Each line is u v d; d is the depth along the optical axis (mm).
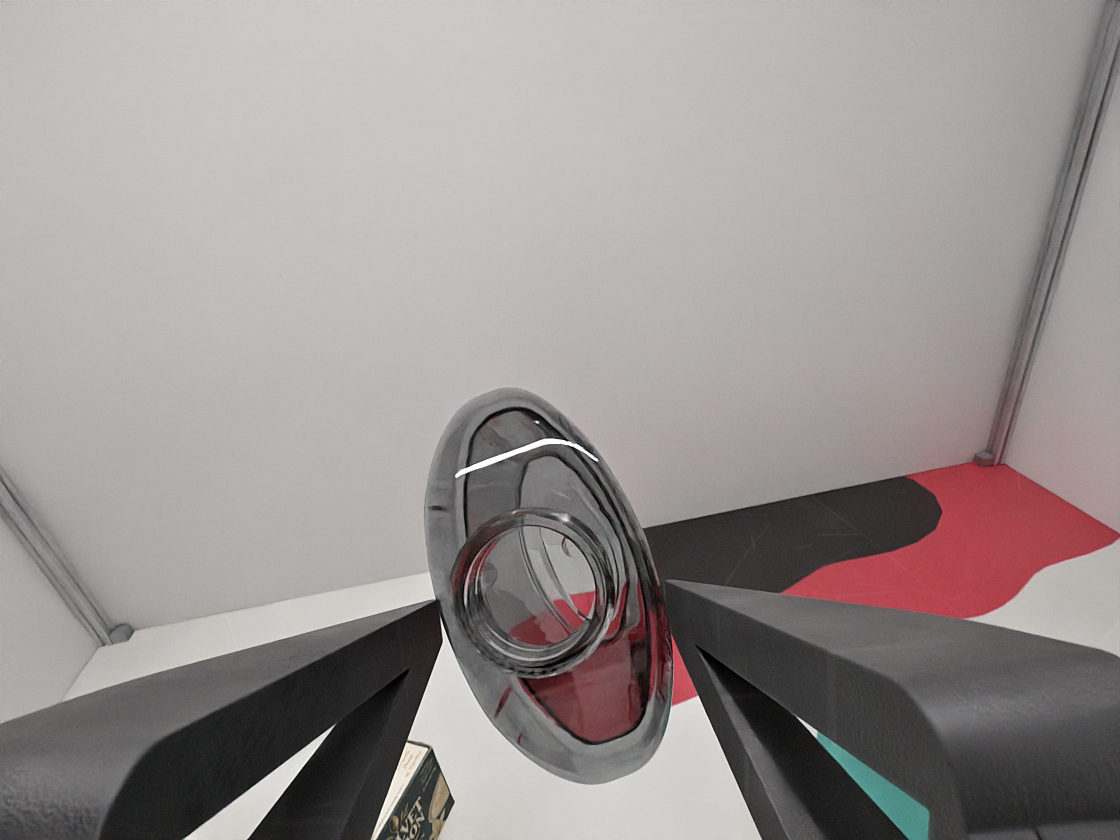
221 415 671
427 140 573
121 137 533
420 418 711
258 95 535
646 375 732
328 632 87
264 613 792
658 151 611
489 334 675
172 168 551
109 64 508
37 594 696
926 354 783
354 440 711
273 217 584
